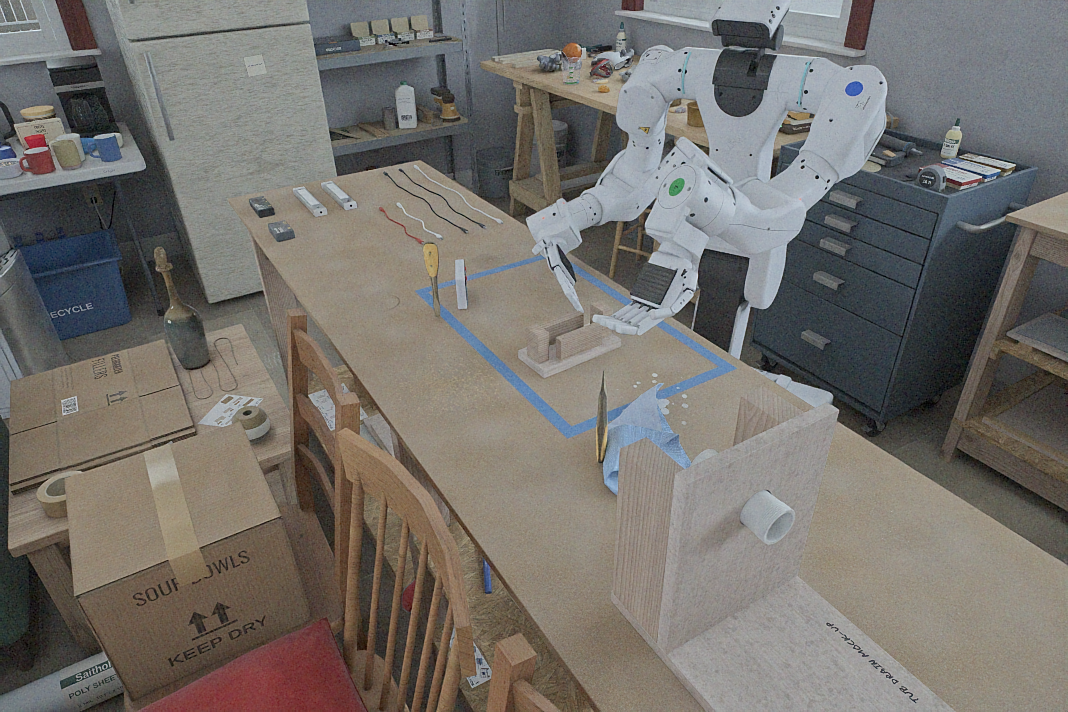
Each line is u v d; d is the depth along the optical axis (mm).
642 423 1233
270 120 3189
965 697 819
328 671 1204
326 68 3648
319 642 1259
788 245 2523
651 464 779
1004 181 2103
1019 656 861
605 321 1089
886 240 2189
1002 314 2112
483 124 4633
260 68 3073
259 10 2975
